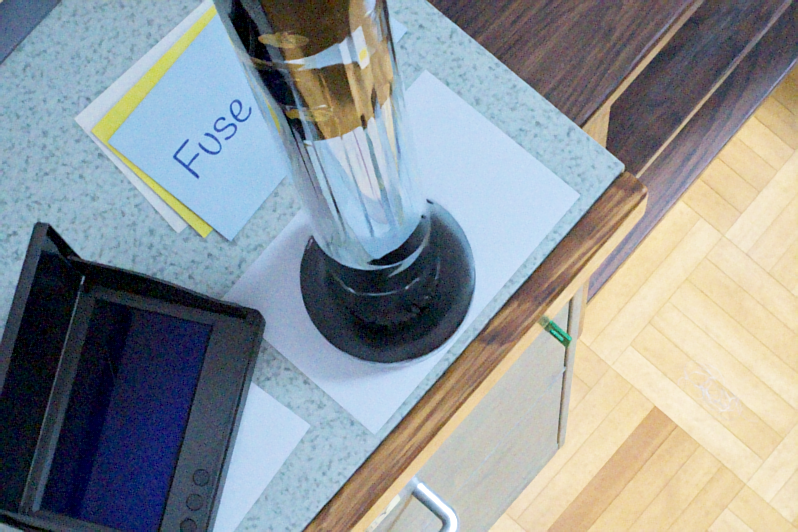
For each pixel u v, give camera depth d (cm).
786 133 161.3
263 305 82.0
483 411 103.8
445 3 100.2
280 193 83.5
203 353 80.5
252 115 84.3
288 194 83.4
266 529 79.7
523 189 82.5
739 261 158.8
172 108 84.6
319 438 80.6
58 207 84.1
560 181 82.5
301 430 80.5
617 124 127.1
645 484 154.6
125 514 79.0
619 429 155.9
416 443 80.2
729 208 160.0
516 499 155.1
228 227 83.0
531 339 83.7
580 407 156.6
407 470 80.8
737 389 156.0
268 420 80.7
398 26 84.8
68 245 77.1
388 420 80.5
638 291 158.8
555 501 154.8
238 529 79.8
